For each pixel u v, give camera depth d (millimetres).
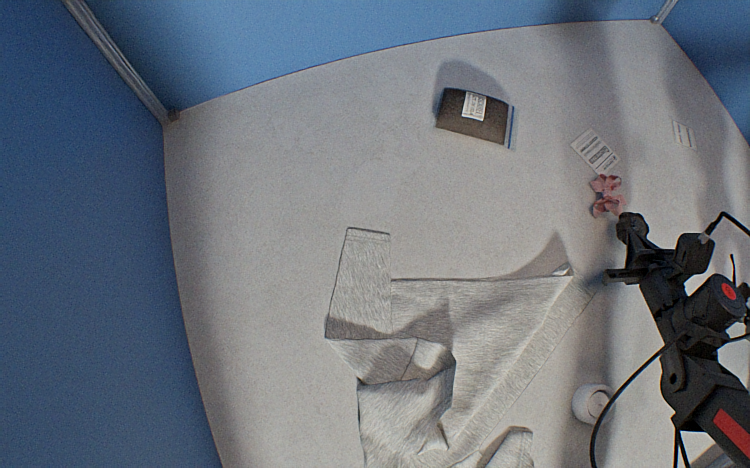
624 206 558
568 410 458
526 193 562
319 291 513
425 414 432
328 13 537
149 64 486
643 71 667
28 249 228
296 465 436
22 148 236
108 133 405
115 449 253
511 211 552
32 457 162
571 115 615
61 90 306
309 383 473
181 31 459
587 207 556
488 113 563
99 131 382
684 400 291
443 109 575
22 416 169
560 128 605
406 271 522
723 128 629
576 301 506
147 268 436
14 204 219
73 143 322
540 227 544
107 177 386
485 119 561
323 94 621
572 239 539
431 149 585
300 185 564
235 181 567
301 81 632
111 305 333
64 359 236
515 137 596
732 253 532
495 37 676
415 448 413
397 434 425
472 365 472
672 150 600
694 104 646
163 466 310
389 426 429
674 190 571
